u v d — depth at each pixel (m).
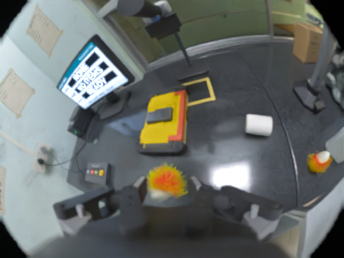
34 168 0.319
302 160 0.130
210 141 0.266
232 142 0.239
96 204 0.060
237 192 0.069
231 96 0.293
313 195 0.076
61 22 0.199
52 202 0.368
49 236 0.211
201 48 0.471
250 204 0.050
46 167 0.413
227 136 0.251
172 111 0.325
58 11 0.139
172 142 0.279
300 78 0.187
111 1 0.223
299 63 0.198
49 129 0.480
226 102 0.292
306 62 0.172
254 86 0.269
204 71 0.367
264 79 0.260
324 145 0.095
